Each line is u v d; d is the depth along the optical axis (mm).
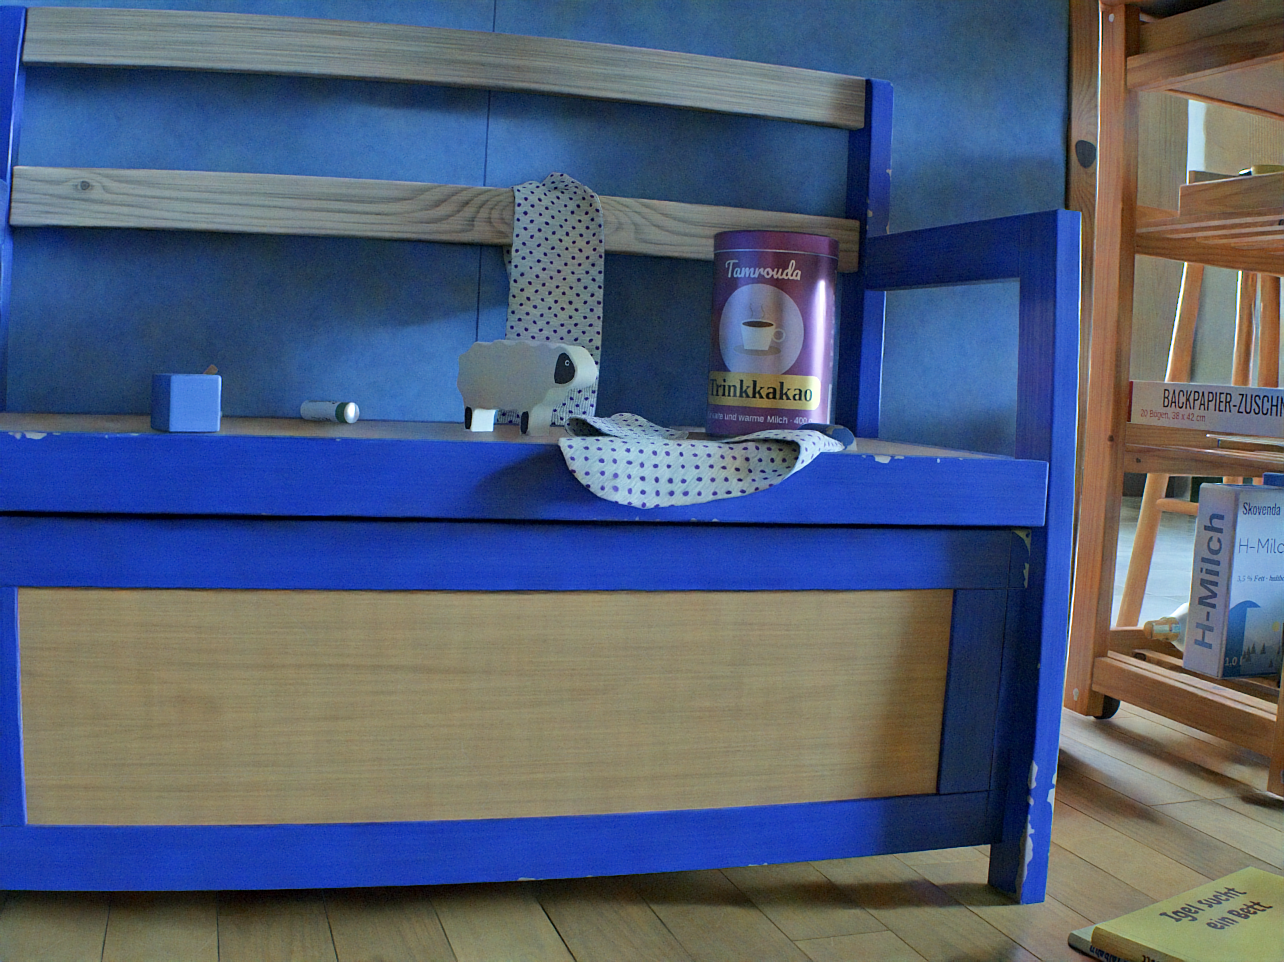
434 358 1115
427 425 987
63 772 737
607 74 1072
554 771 825
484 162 1110
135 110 1020
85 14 946
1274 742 1133
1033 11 1246
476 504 770
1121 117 1353
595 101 1131
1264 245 1391
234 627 759
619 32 1130
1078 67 1262
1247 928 793
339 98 1068
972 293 1256
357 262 1087
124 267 1032
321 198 1017
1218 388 1260
